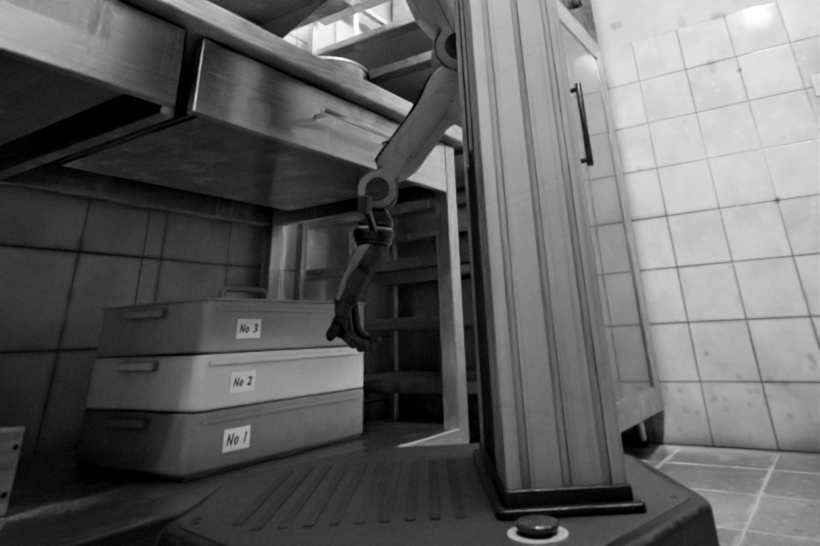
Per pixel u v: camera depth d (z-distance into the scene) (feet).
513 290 1.867
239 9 6.003
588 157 6.312
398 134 3.196
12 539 1.995
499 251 1.917
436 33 3.423
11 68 2.376
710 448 6.425
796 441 6.124
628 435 6.986
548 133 2.094
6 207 3.878
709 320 6.920
